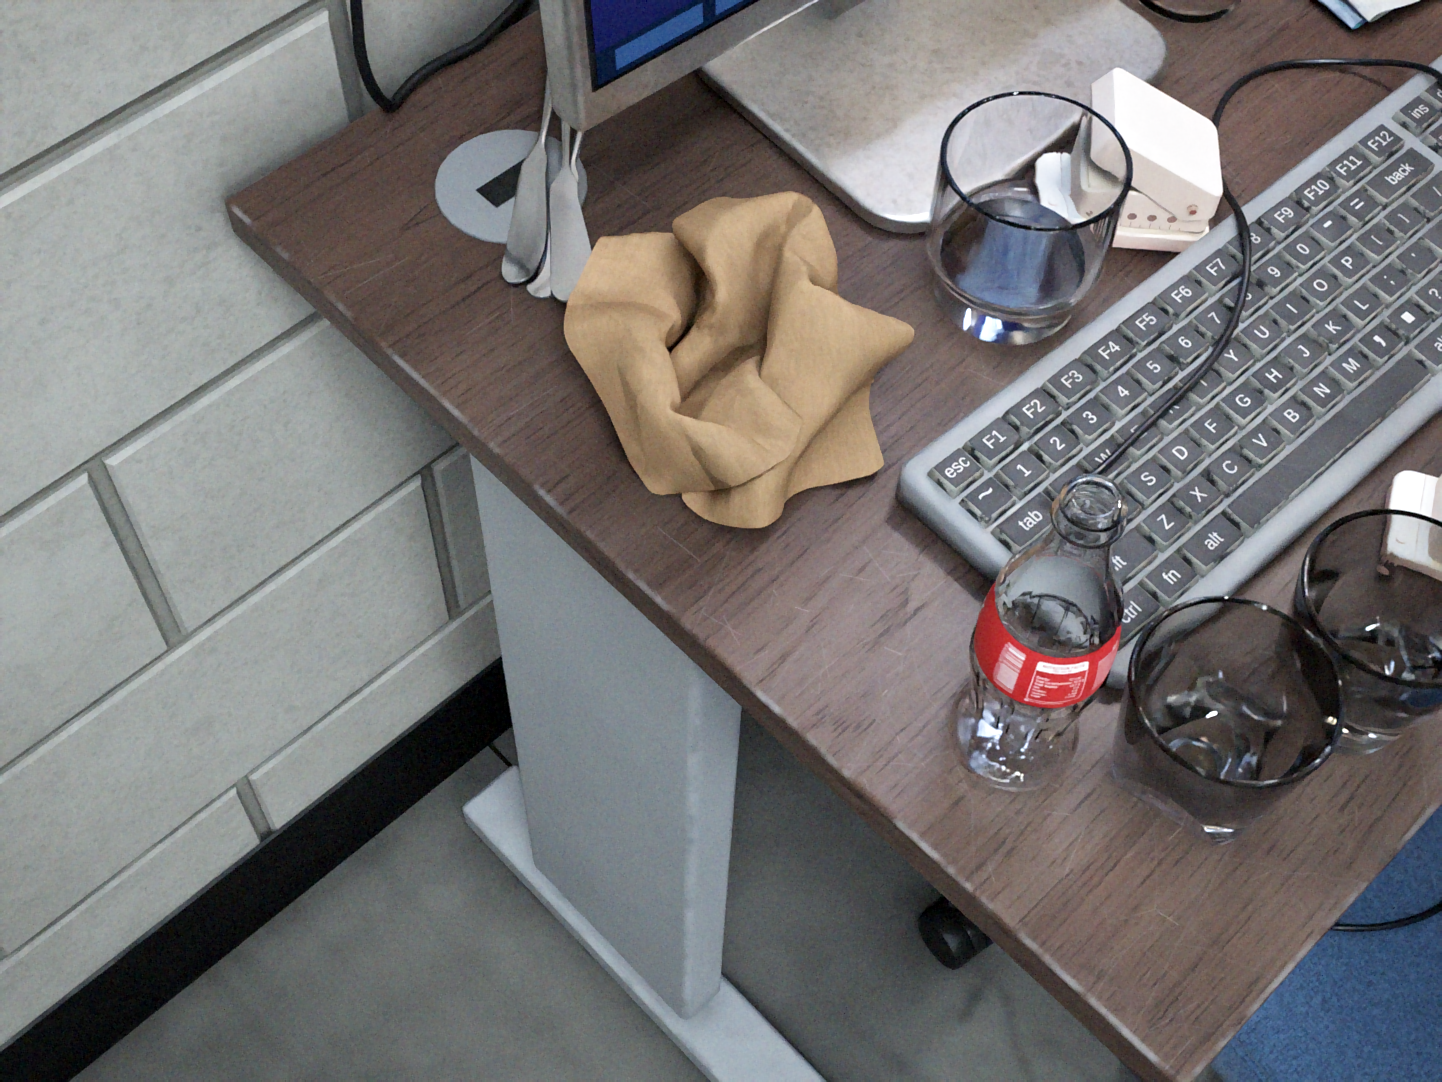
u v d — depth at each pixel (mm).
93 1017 1358
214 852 1338
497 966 1436
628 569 773
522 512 950
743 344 800
